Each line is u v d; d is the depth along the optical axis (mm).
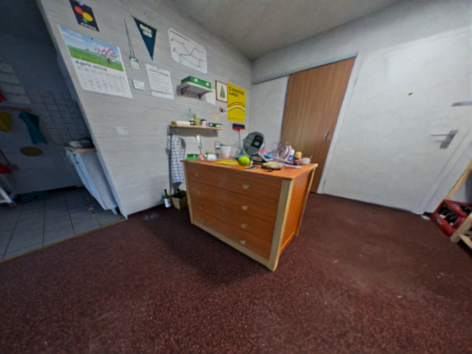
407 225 1335
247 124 2446
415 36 1212
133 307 679
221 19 1389
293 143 2070
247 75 2120
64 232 1222
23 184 1941
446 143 1255
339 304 694
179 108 1512
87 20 919
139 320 630
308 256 978
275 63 1914
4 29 1524
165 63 1304
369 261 939
